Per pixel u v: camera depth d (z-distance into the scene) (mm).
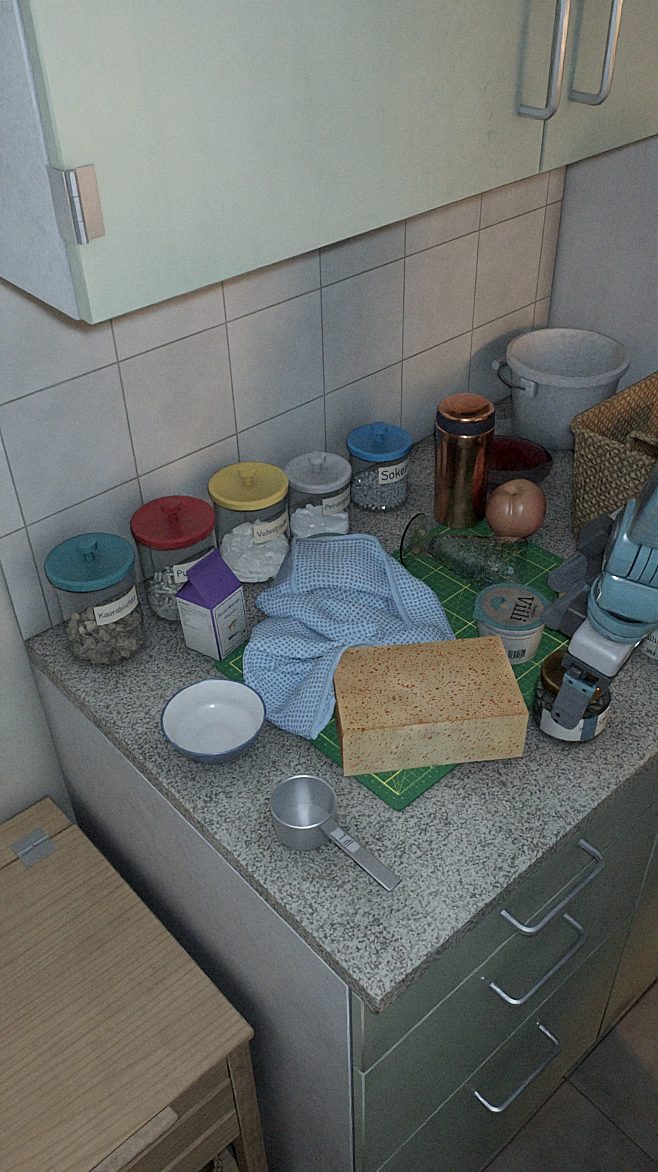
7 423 1030
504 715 973
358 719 973
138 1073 1037
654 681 1101
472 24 781
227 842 944
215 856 980
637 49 934
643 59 947
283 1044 1091
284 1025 1056
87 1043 1063
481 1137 1369
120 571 1077
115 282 672
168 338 1118
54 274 680
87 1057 1051
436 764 1006
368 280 1290
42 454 1076
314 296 1238
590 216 1466
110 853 1325
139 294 689
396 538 1327
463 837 942
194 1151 1142
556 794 980
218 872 995
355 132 752
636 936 1443
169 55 624
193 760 995
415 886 901
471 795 981
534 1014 1257
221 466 1265
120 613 1105
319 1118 1112
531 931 970
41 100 593
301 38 683
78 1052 1056
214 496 1192
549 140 909
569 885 1102
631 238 1431
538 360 1549
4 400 1015
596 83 916
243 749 990
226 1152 1460
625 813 1119
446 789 988
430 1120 1159
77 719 1151
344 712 981
